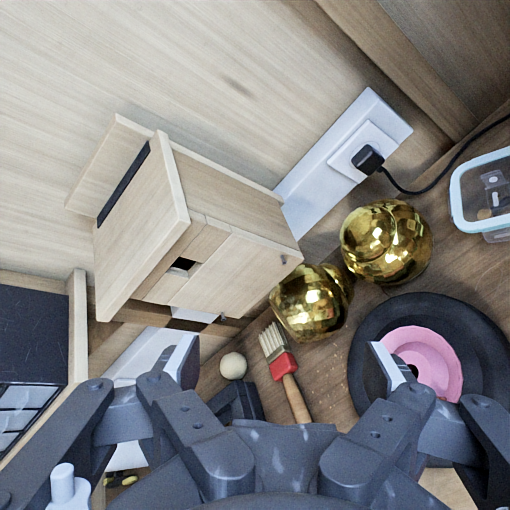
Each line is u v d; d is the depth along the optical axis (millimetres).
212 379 983
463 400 133
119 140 480
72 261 687
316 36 512
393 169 736
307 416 730
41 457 104
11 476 99
